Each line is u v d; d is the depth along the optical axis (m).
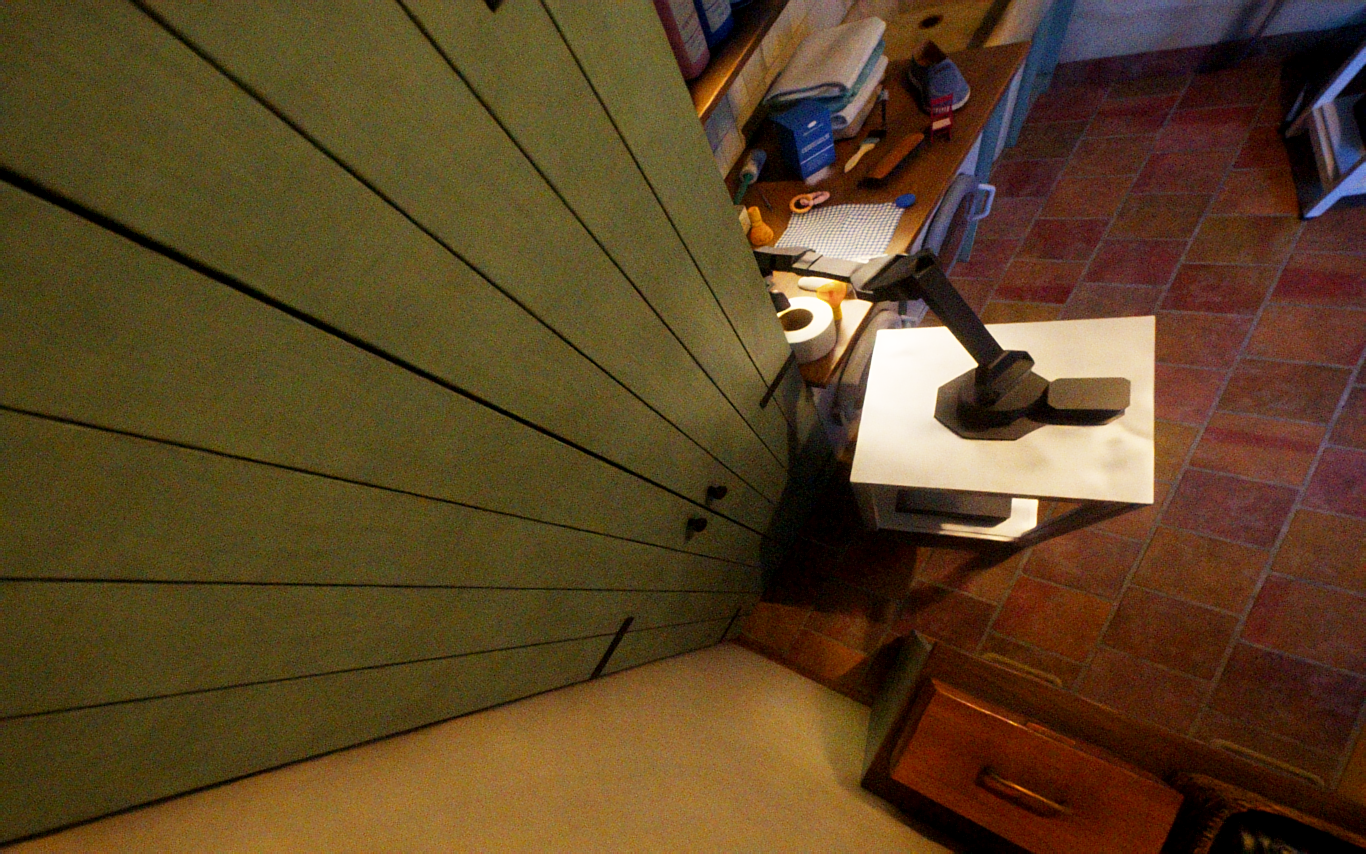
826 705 1.336
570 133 0.386
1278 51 1.772
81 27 0.198
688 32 0.940
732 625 1.587
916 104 1.267
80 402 0.242
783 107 1.291
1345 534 1.299
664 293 0.566
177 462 0.283
